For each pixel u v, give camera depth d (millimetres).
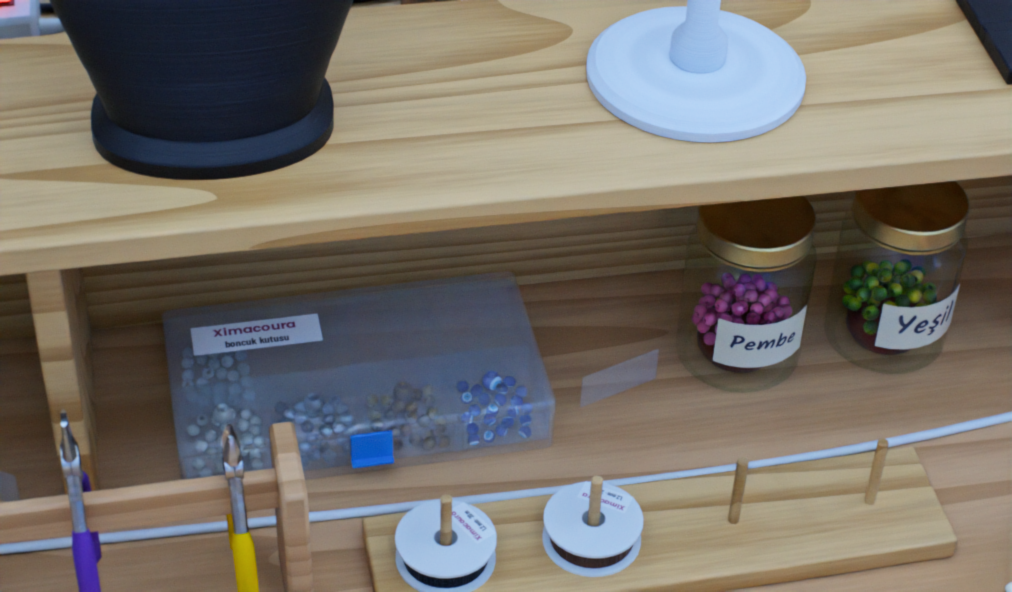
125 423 1034
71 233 845
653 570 959
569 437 1046
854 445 1047
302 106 891
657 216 1128
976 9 1013
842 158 921
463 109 933
